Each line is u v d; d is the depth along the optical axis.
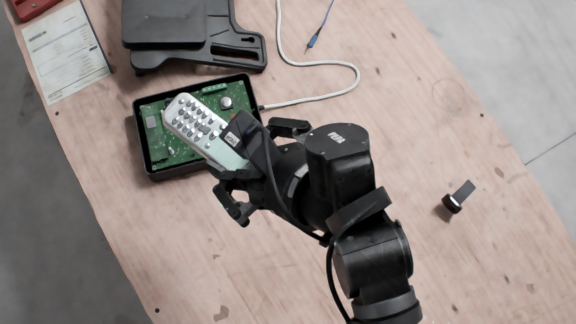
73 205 1.832
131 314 1.724
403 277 0.452
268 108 1.058
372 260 0.445
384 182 1.016
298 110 1.058
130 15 1.001
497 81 1.999
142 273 0.959
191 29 1.023
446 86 1.079
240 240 0.981
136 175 1.015
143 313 1.726
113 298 1.739
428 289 0.956
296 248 0.977
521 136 1.931
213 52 1.095
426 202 1.005
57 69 1.081
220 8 1.086
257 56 1.077
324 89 1.072
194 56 1.036
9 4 1.135
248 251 0.975
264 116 1.053
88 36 1.105
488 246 0.980
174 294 0.949
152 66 1.007
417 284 0.958
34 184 1.853
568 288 0.953
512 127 1.941
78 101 1.060
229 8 1.087
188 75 1.078
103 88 1.069
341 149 0.480
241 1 1.133
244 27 1.113
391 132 1.047
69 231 1.804
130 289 1.749
